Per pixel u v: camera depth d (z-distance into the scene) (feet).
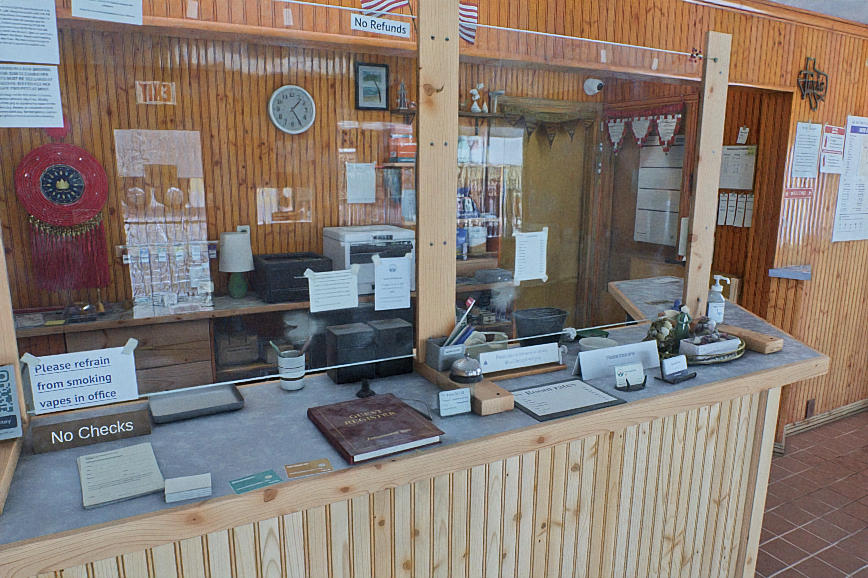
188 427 4.294
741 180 11.731
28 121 3.752
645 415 4.839
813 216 11.356
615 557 5.413
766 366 5.691
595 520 5.187
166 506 3.293
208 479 3.477
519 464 4.669
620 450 5.167
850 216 11.923
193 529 3.295
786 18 9.943
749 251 11.424
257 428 4.293
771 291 11.112
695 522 5.886
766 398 5.990
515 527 4.767
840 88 11.043
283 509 3.524
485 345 5.882
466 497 4.480
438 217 5.160
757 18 9.674
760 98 11.242
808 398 12.453
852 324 12.752
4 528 3.055
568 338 6.391
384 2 4.700
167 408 4.615
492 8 7.450
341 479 3.665
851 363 13.020
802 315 11.794
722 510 6.056
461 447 4.046
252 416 4.497
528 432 4.292
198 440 4.094
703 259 6.825
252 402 4.762
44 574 3.222
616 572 5.457
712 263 12.527
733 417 5.843
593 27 8.203
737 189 11.828
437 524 4.401
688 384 5.215
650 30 8.676
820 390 12.621
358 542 4.116
